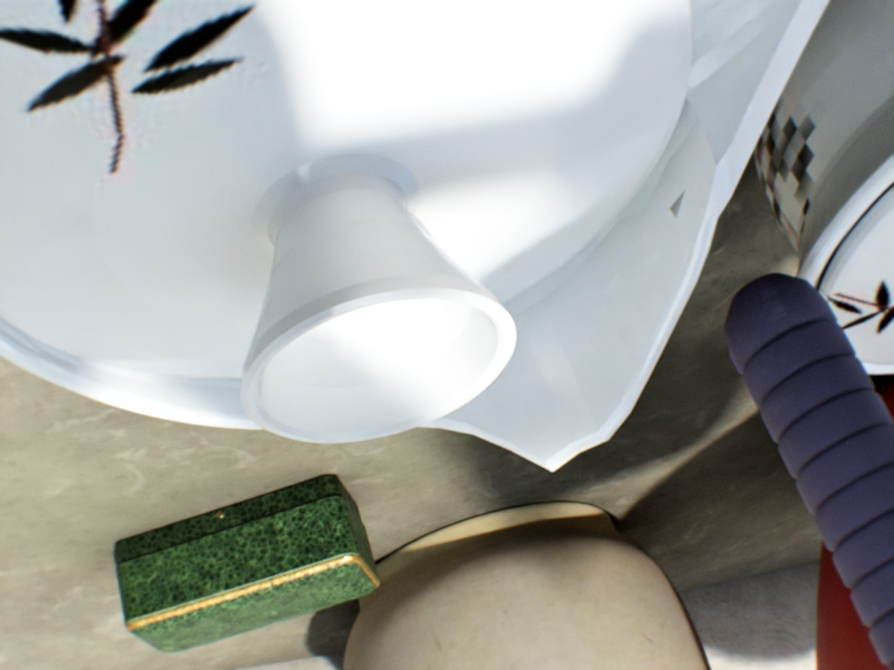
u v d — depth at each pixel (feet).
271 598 1.031
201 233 0.390
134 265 0.400
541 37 0.366
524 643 1.126
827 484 0.513
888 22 0.559
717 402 1.177
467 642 1.139
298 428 0.384
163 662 1.393
